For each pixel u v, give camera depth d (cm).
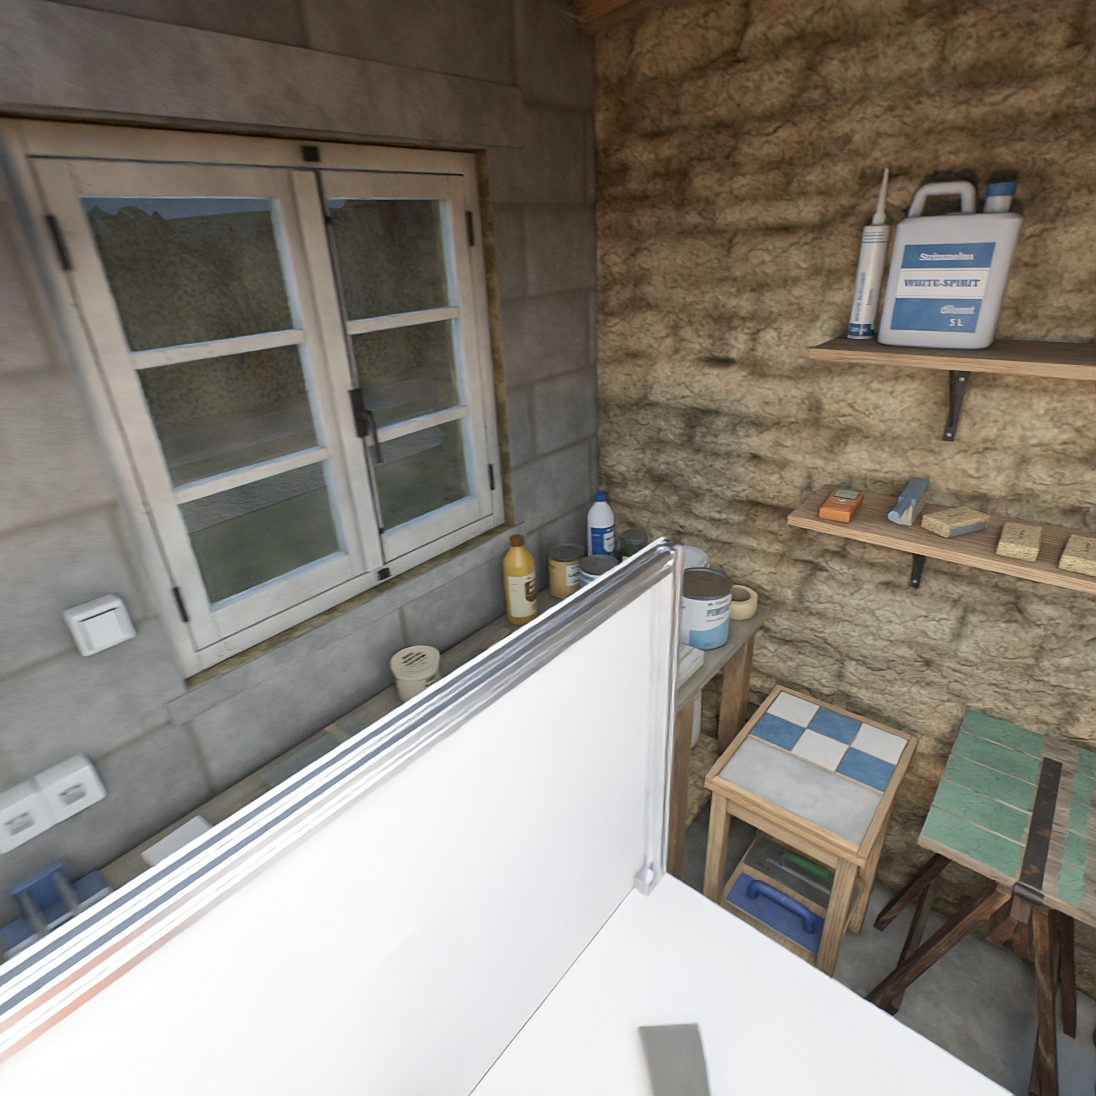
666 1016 89.2
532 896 81.4
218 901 42.7
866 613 165.7
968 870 173.9
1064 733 146.4
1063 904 108.2
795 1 129.8
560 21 147.3
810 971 93.6
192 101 96.4
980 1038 158.5
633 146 160.5
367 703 150.7
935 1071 82.0
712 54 144.0
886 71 124.8
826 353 126.1
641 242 170.7
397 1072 68.7
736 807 147.3
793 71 134.7
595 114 163.4
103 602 101.8
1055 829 120.7
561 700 74.7
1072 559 114.4
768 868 178.9
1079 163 112.6
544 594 192.7
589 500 206.0
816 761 149.6
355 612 143.8
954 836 120.3
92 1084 42.4
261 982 51.2
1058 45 109.0
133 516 107.8
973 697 157.2
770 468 170.1
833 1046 85.0
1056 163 114.4
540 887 82.4
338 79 112.0
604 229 176.0
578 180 164.9
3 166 85.2
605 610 72.0
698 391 172.9
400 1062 68.6
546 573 197.0
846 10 125.1
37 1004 35.5
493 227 147.2
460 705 56.4
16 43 80.5
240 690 126.7
